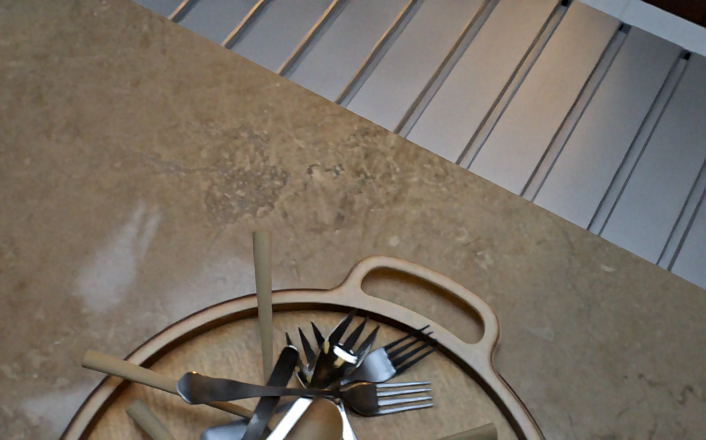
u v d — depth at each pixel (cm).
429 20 70.7
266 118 65.6
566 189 63.2
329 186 62.8
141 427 51.6
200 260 59.8
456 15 71.0
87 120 65.3
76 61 67.9
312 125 65.3
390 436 53.6
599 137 65.4
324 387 52.8
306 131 65.0
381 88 67.3
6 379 55.5
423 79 67.8
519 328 57.7
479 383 55.1
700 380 56.1
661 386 55.9
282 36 69.7
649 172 64.0
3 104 65.9
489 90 67.4
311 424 52.6
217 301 58.3
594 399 55.4
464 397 54.9
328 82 67.6
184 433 53.5
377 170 63.5
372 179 63.1
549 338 57.3
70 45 68.7
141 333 57.1
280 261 59.8
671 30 71.0
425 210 61.9
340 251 60.2
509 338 57.3
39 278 58.9
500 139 65.2
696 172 64.0
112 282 58.9
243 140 64.6
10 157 63.6
